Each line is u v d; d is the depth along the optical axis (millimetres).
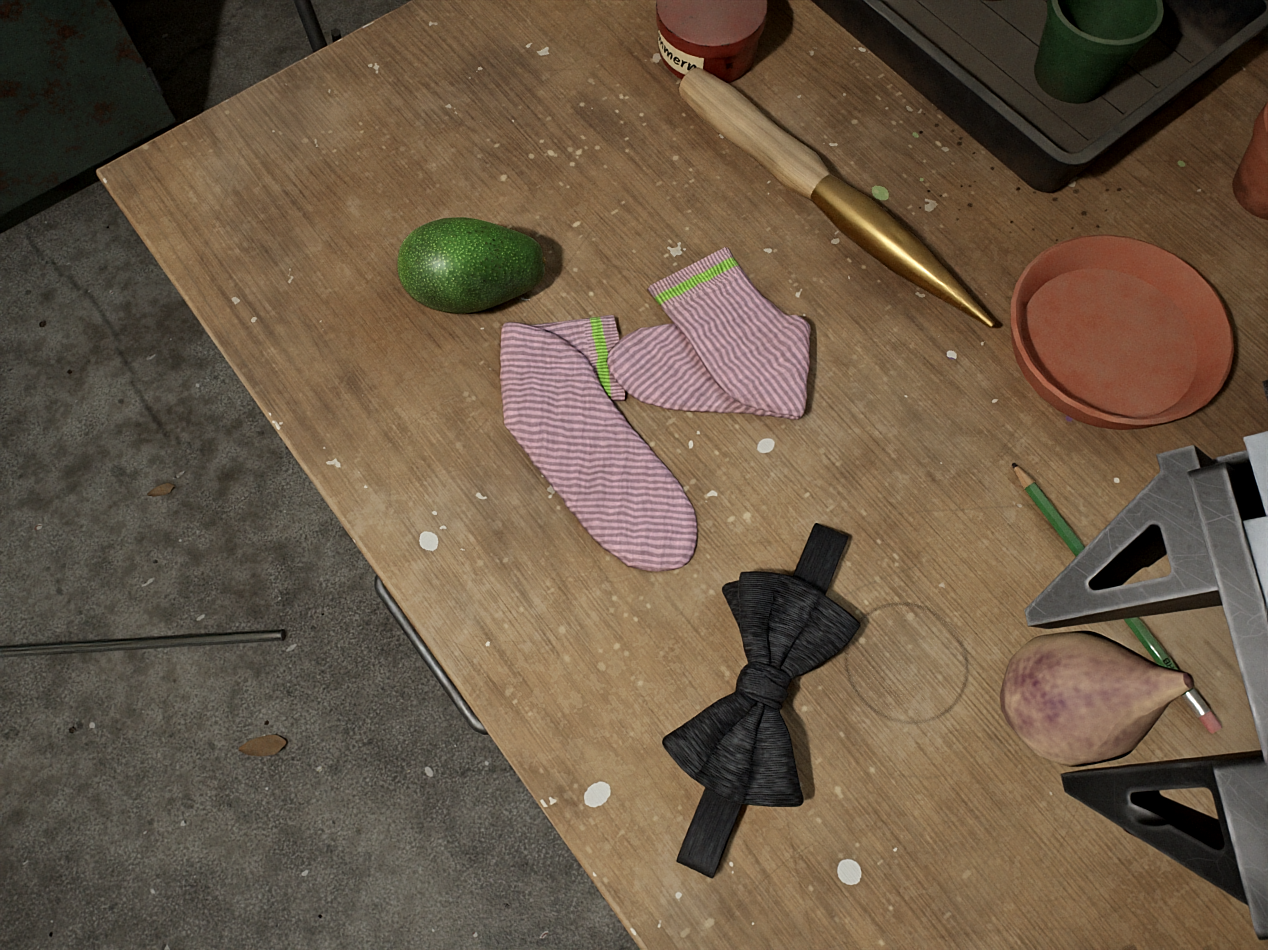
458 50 761
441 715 1435
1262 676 206
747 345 658
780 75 753
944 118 739
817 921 540
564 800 563
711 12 718
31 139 1590
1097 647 252
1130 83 746
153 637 1461
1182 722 579
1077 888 547
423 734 1425
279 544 1528
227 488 1561
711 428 647
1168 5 767
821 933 538
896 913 542
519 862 1363
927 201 712
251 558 1520
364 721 1432
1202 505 217
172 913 1339
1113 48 680
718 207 709
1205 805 563
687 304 673
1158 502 245
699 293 678
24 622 1483
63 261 1712
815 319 676
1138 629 592
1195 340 665
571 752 573
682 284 681
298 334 672
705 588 608
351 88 748
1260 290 685
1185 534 241
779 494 630
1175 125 737
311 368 662
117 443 1589
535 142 730
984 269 691
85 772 1405
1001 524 623
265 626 1482
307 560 1519
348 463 637
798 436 645
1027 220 706
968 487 632
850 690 586
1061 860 552
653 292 680
